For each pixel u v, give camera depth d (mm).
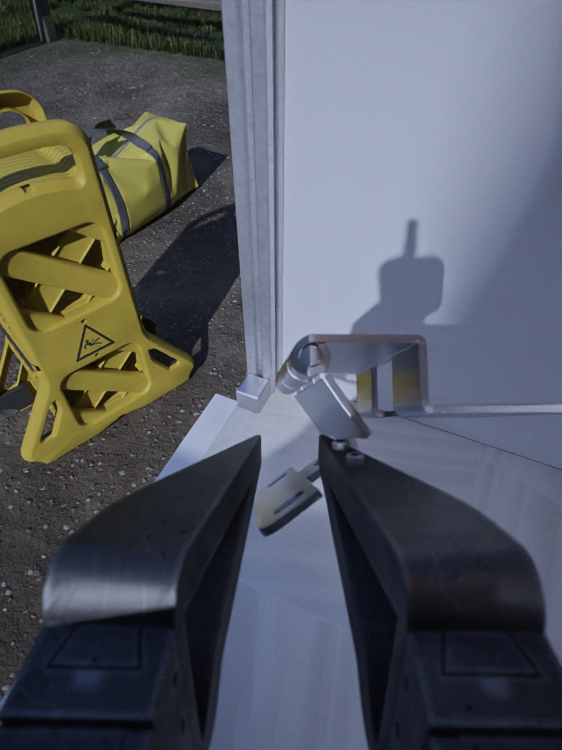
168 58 3837
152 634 67
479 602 66
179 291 1814
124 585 68
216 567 110
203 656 95
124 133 1956
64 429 1269
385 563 76
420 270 387
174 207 2240
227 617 106
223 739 331
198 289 1822
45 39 4141
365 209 371
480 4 261
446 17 271
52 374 1145
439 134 314
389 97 311
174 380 1457
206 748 93
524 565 68
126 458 1317
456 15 269
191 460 486
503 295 372
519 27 261
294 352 126
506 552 70
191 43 3925
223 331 1663
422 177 337
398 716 73
